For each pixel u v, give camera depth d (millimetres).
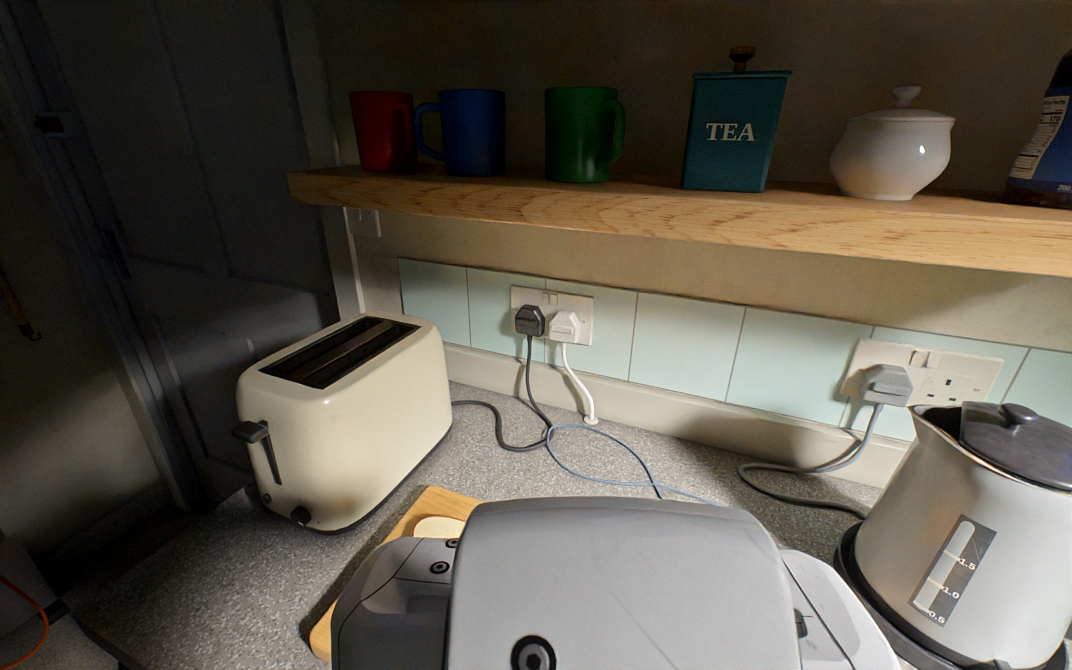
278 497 531
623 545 82
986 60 435
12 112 1123
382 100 555
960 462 375
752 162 422
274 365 534
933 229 343
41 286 1308
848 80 481
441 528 506
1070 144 348
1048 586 352
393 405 558
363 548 521
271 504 545
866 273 542
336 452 492
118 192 1221
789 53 492
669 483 620
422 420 623
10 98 1111
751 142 415
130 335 1423
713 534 83
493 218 489
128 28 971
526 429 727
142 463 1633
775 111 400
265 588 475
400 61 675
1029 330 501
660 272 641
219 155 1010
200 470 1675
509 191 470
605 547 82
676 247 619
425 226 773
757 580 79
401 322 651
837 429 622
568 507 91
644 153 589
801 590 168
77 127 1154
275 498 535
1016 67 429
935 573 394
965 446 372
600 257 668
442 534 499
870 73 472
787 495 592
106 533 1552
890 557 430
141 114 1061
